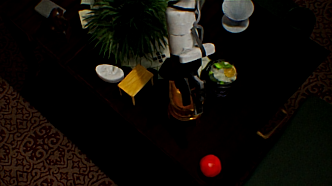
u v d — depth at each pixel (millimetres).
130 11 1523
